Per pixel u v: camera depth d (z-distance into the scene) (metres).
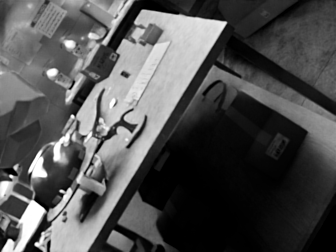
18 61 4.607
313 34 2.546
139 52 2.302
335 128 1.670
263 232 1.706
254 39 3.201
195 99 3.020
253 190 1.901
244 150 1.792
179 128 2.988
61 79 4.358
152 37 2.070
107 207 1.435
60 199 1.546
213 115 2.638
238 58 3.263
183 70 1.515
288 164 1.792
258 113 1.852
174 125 1.401
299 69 2.472
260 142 1.771
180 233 2.054
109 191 1.504
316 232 1.534
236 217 1.904
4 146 0.085
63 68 4.678
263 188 1.849
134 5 4.307
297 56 2.565
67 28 4.659
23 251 2.120
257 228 1.749
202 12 4.722
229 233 1.733
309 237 1.532
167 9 4.804
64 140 1.623
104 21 4.382
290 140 1.787
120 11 4.390
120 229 2.608
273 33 2.991
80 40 4.686
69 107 4.713
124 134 1.718
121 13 4.249
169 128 1.400
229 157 2.218
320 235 1.723
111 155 1.717
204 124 2.679
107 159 1.736
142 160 1.394
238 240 1.722
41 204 1.600
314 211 1.540
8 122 0.080
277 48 2.826
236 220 1.893
